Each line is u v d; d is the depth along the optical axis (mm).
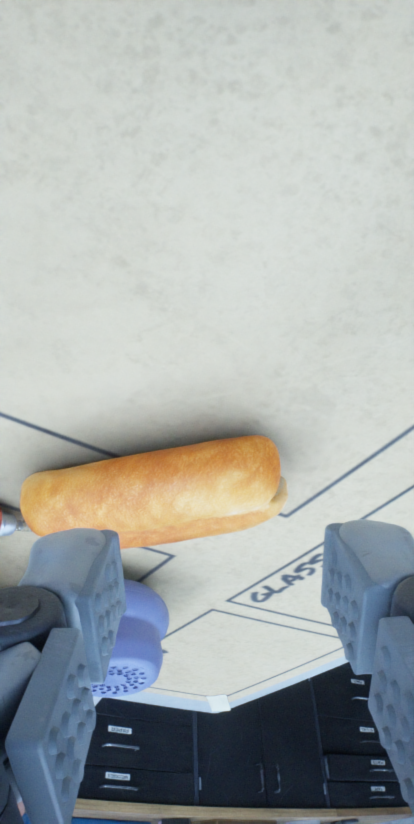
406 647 62
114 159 210
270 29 176
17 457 338
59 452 336
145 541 320
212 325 272
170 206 226
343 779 2313
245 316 268
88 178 215
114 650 374
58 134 201
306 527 406
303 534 413
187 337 276
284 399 310
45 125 198
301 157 212
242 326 273
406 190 223
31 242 235
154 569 444
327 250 243
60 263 243
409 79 189
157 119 199
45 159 208
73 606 74
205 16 172
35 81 186
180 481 295
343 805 2249
